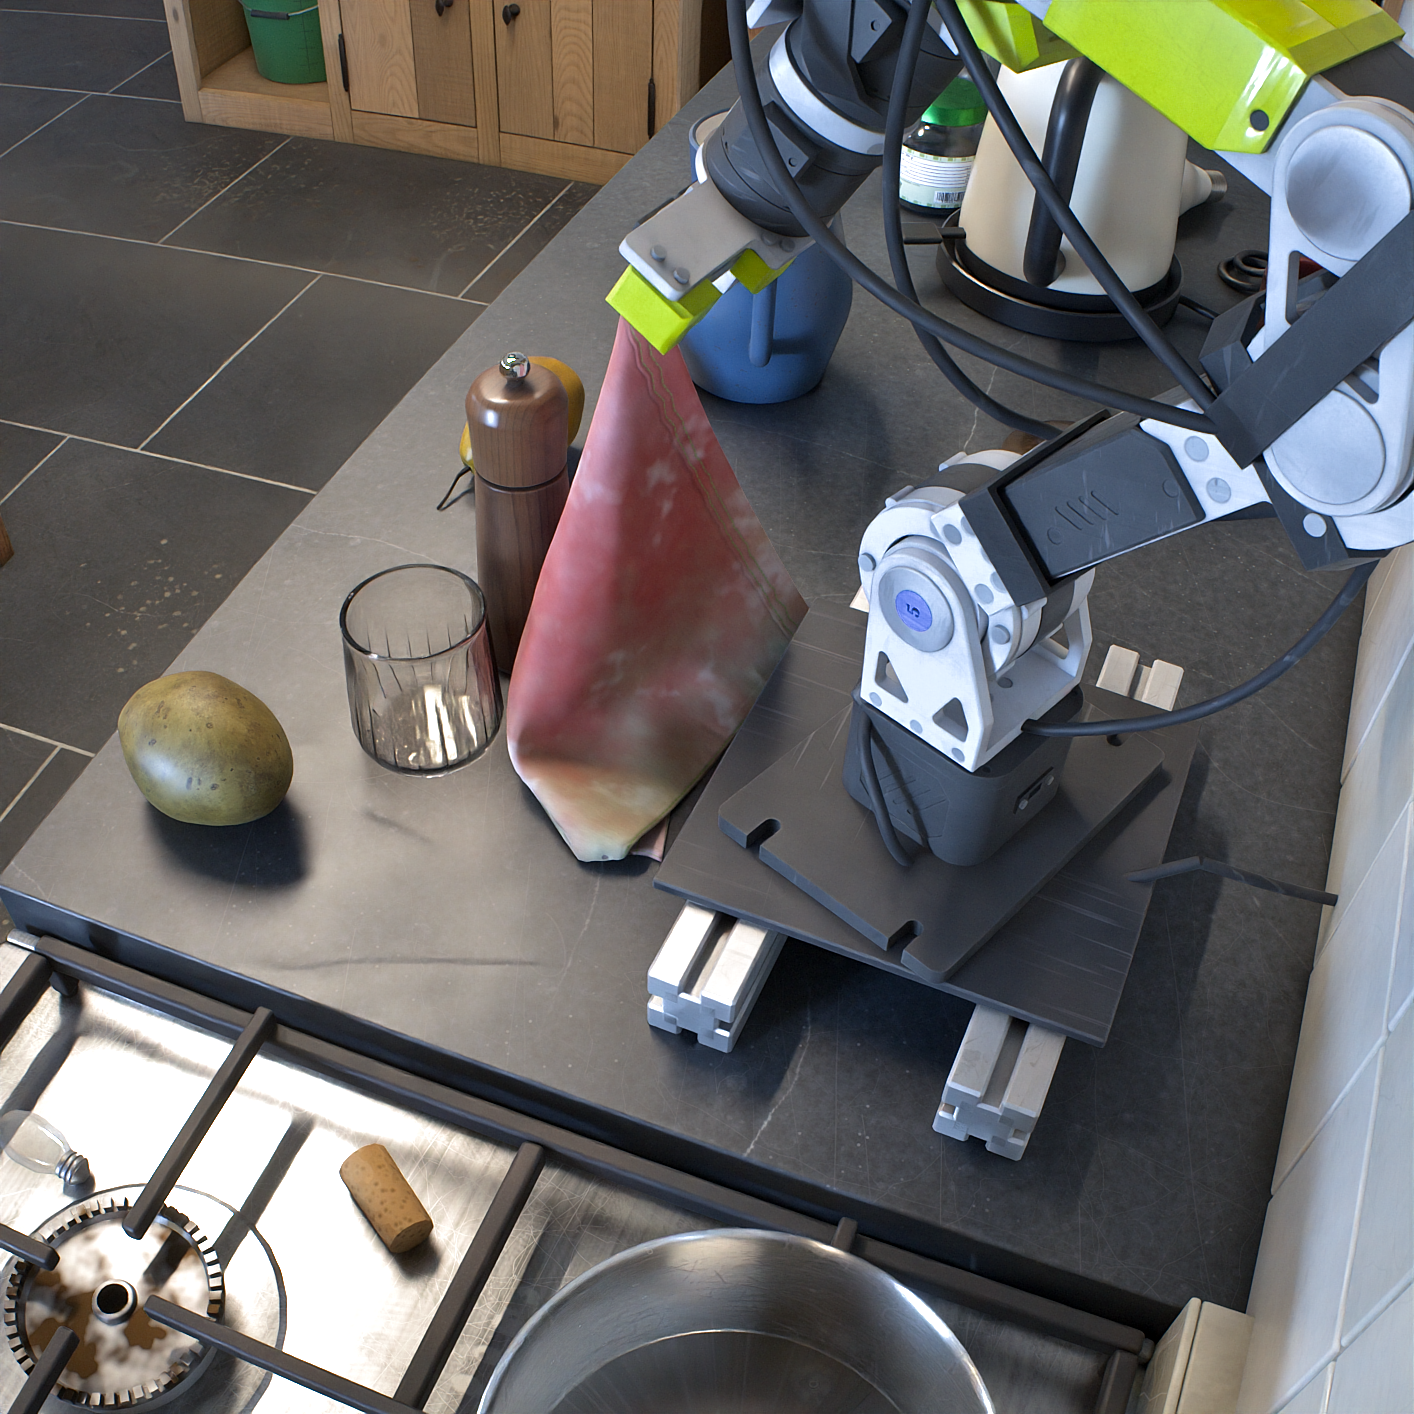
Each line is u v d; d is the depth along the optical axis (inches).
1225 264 42.79
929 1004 27.35
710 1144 25.61
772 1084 26.30
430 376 37.97
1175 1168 25.59
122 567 86.67
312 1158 26.84
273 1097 27.51
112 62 130.17
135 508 89.87
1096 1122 26.06
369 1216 25.61
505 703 31.24
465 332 39.21
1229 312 17.27
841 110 18.82
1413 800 23.91
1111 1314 25.12
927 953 25.28
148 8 138.39
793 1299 21.79
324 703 31.12
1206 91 14.81
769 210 20.49
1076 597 23.41
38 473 91.95
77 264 107.25
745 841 26.74
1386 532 16.89
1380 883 24.20
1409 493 16.55
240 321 102.19
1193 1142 25.89
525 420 26.59
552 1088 26.12
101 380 97.97
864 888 26.01
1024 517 20.75
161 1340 23.80
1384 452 15.80
